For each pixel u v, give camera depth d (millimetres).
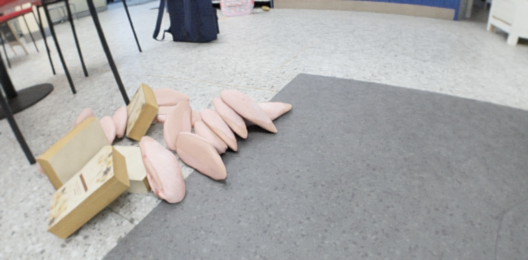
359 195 496
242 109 668
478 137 616
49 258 399
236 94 683
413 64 1099
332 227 441
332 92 890
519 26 1343
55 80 1340
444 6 2091
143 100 694
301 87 940
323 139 662
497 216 408
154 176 509
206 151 558
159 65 1315
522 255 331
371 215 453
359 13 2352
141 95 733
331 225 444
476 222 406
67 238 439
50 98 1094
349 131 684
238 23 2166
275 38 1600
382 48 1320
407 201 470
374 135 661
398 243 398
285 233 439
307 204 489
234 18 2429
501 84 894
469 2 2225
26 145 626
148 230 457
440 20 2087
